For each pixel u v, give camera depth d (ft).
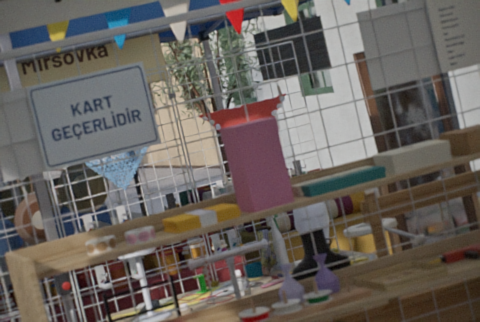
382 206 11.953
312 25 24.664
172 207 19.245
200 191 26.886
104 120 10.939
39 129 10.772
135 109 11.021
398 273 11.307
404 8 11.821
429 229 19.654
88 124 10.898
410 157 11.031
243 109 19.541
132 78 11.014
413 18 11.861
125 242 10.636
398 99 19.654
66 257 10.552
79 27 19.772
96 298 20.498
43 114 10.783
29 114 10.788
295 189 11.034
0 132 10.715
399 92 19.667
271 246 19.065
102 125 10.934
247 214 10.612
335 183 10.822
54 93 10.811
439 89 19.841
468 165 19.860
